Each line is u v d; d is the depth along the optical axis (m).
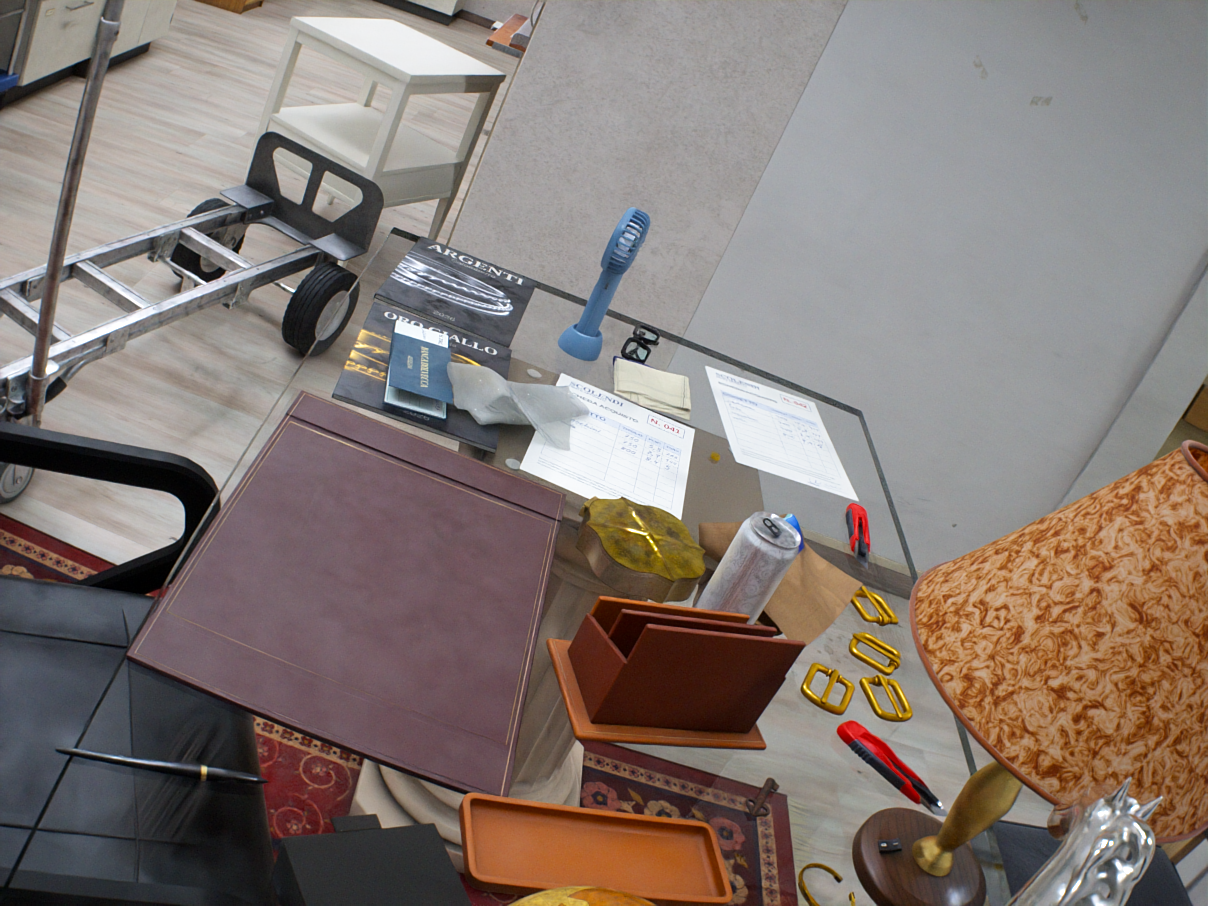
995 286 2.577
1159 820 0.719
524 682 1.006
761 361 2.697
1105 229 2.487
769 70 2.341
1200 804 0.741
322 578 1.009
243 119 4.152
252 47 5.090
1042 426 2.764
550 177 2.480
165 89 4.127
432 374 1.377
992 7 2.236
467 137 3.404
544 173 2.476
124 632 1.113
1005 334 2.639
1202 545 0.719
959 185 2.455
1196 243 2.488
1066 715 0.727
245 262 2.547
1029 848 1.521
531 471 1.325
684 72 2.350
